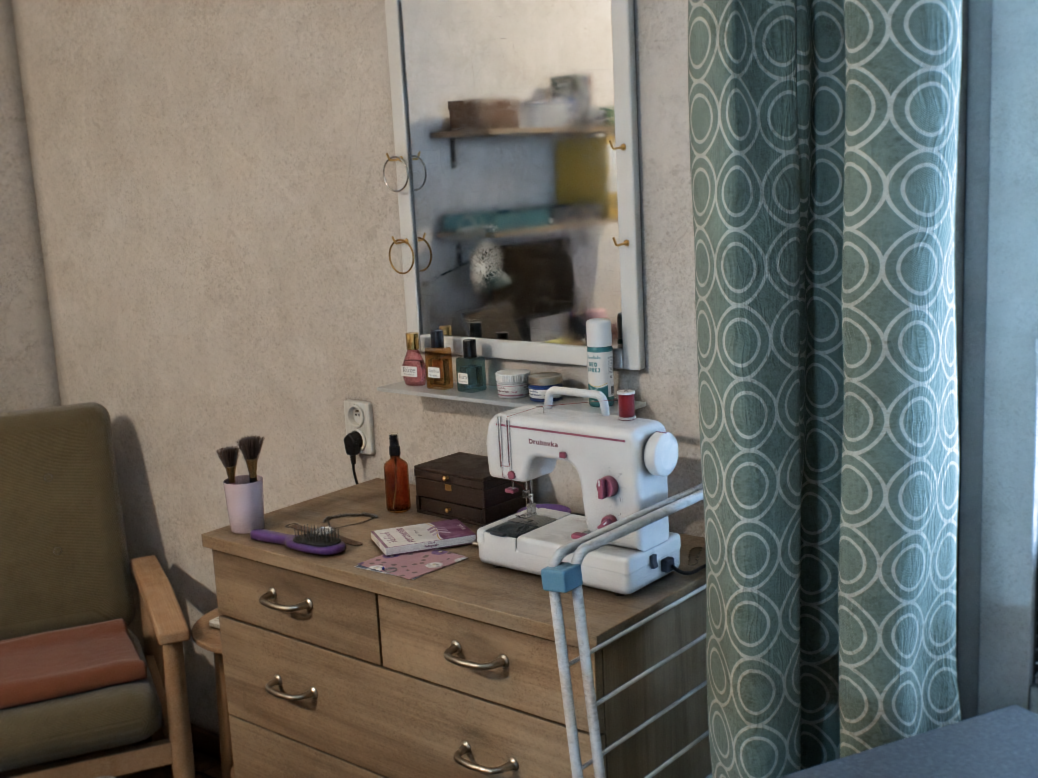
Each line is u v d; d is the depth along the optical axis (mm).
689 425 2088
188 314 2953
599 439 1827
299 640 2144
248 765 2309
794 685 1589
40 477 2988
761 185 1484
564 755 1778
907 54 1357
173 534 3165
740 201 1466
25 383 3324
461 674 1888
